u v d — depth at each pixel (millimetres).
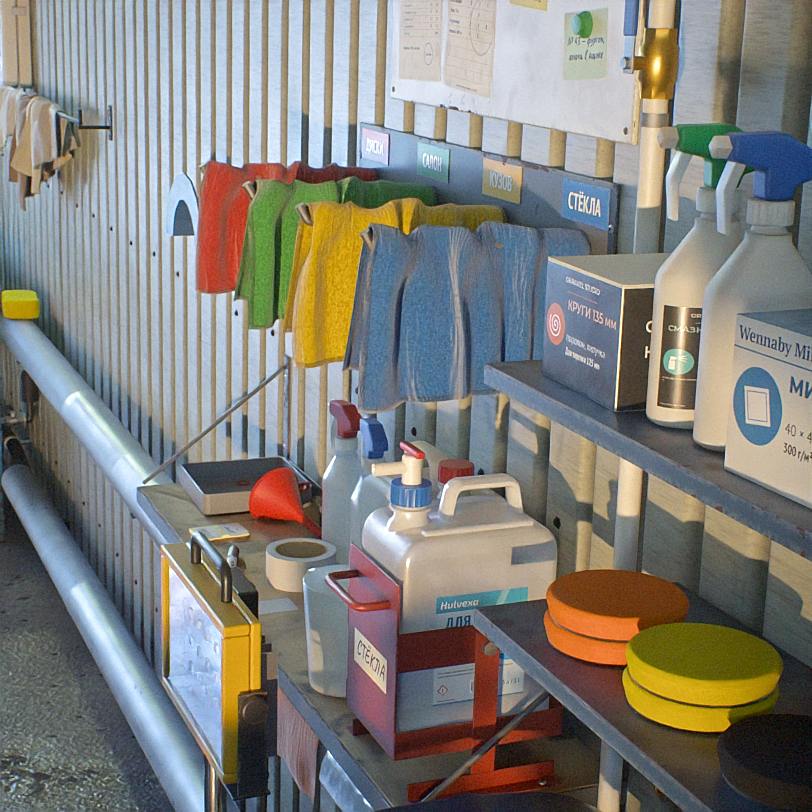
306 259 1936
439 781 1768
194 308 3479
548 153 1907
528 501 2021
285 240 2148
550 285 1472
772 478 1159
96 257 4418
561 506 1938
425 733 1759
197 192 3399
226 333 3260
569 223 1860
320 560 2362
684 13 1615
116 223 4162
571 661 1476
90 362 4599
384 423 2468
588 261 1455
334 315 1956
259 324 2140
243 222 2339
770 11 1482
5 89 5114
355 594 1831
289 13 2754
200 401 3511
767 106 1496
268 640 2186
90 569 4406
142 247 3893
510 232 1787
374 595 1773
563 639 1481
